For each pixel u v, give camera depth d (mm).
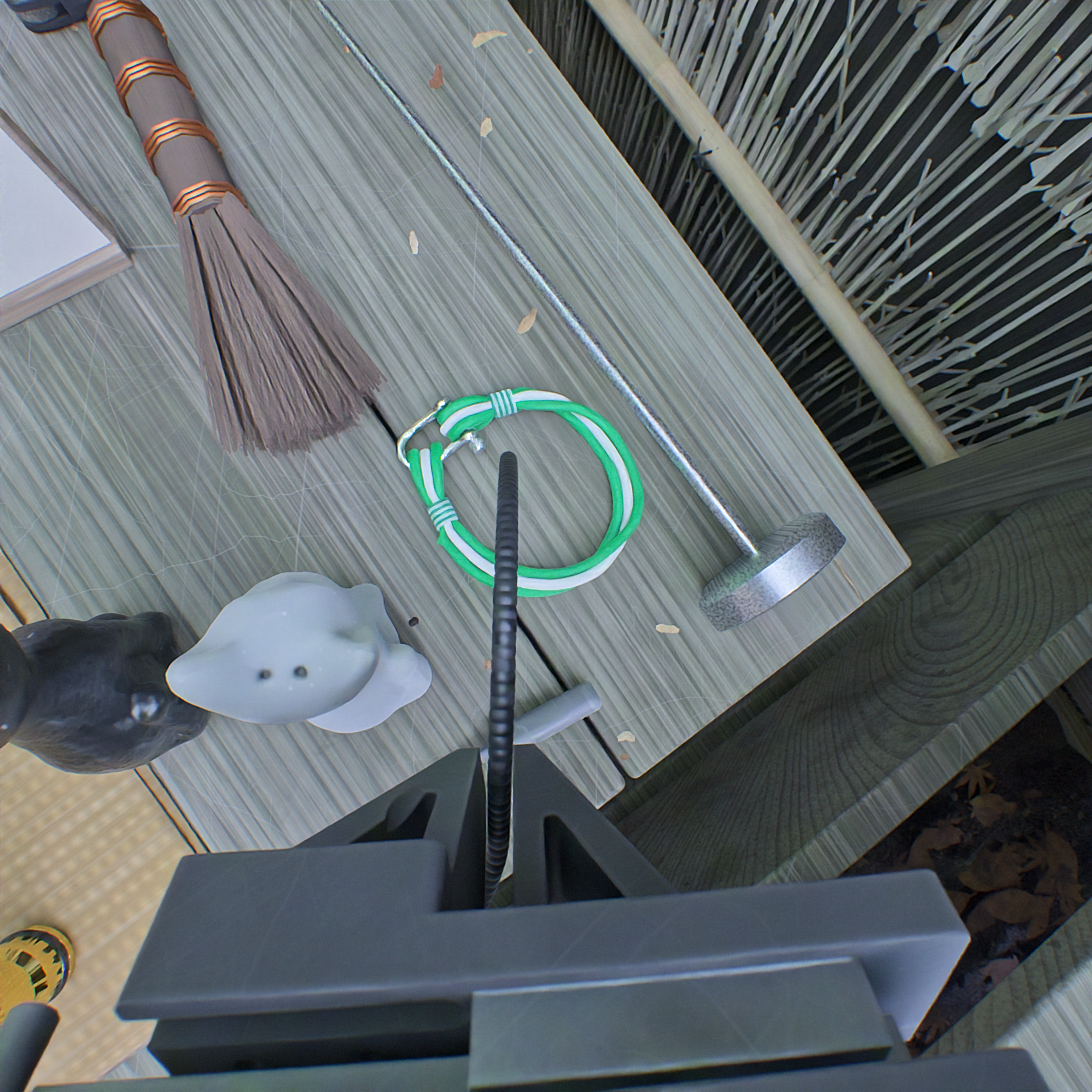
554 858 116
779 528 249
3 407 227
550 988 65
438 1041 71
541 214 254
